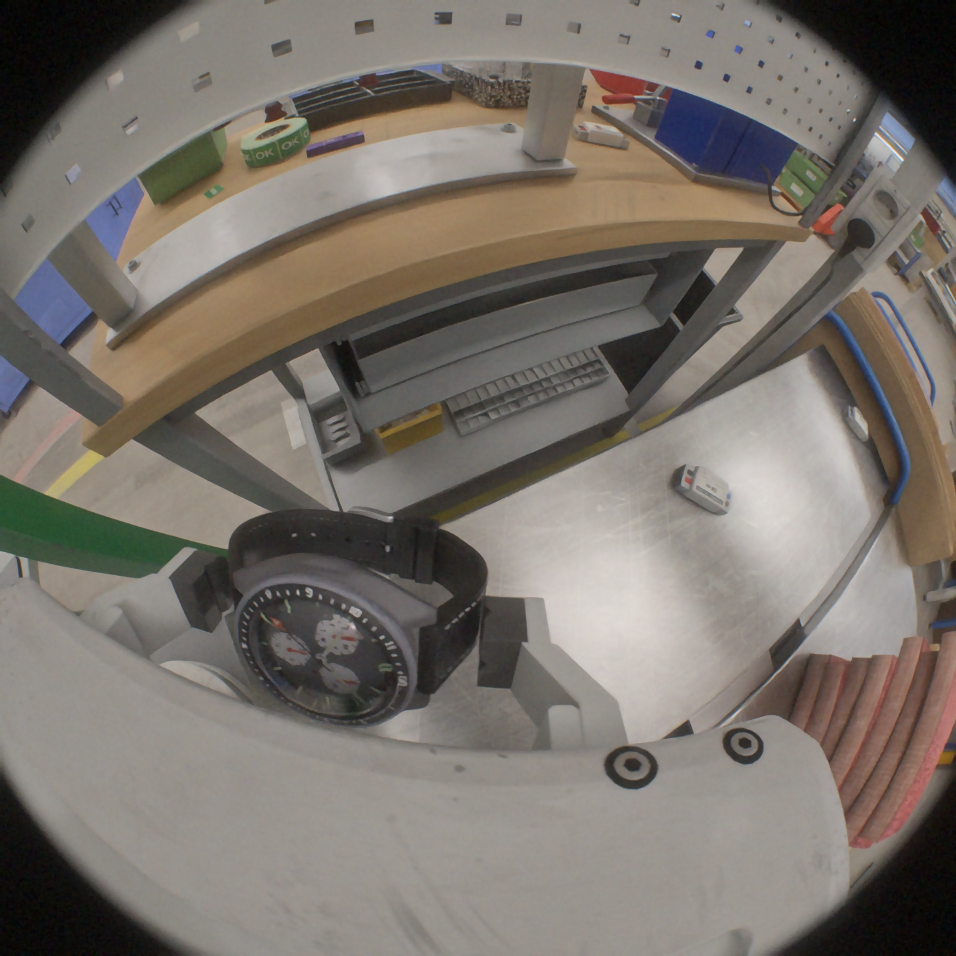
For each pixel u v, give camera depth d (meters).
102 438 0.184
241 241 0.209
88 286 0.139
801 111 0.118
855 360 0.395
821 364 0.404
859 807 0.085
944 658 0.090
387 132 0.277
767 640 0.293
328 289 0.207
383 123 0.287
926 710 0.082
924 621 1.009
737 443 0.350
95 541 0.167
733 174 0.286
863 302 0.353
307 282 0.208
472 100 0.317
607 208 0.247
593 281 0.543
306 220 0.214
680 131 0.255
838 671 0.228
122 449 1.072
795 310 0.370
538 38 0.094
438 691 0.275
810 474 0.348
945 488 0.268
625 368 1.097
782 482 0.342
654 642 0.292
